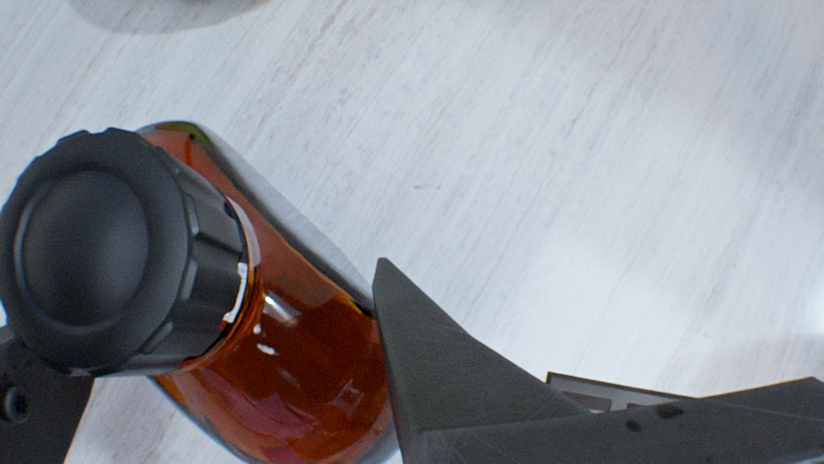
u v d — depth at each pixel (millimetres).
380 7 305
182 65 308
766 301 264
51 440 88
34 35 321
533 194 281
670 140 281
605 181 280
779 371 258
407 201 285
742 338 262
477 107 291
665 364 263
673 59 289
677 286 269
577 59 292
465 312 274
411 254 281
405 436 58
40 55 318
